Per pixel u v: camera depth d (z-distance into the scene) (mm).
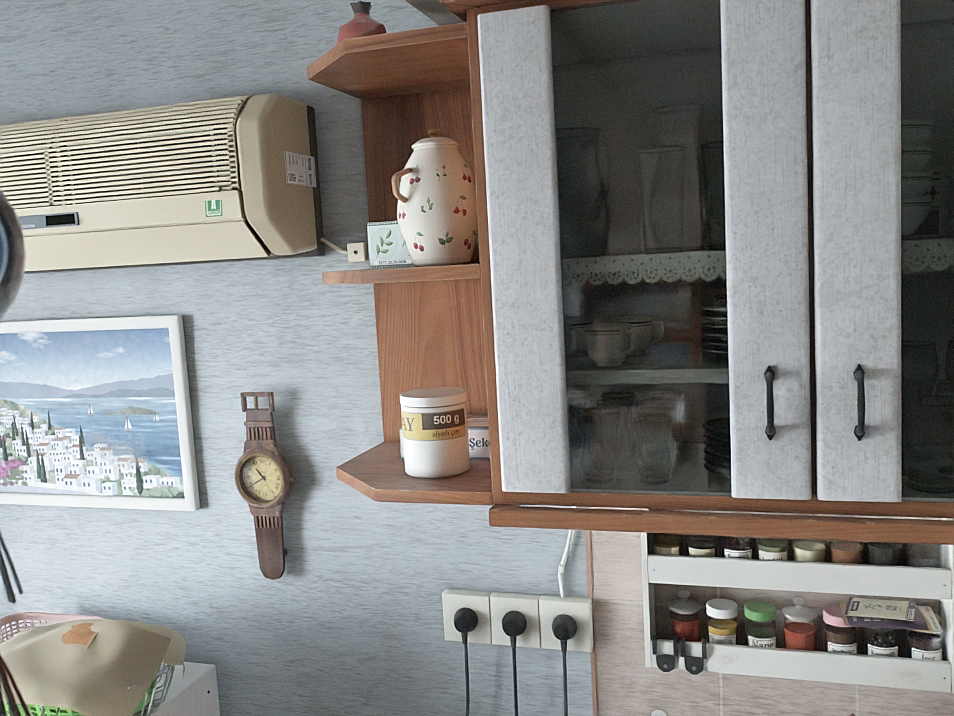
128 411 1651
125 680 1317
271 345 1554
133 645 1351
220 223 1358
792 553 1333
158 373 1621
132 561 1700
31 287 1693
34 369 1704
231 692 1668
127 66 1572
